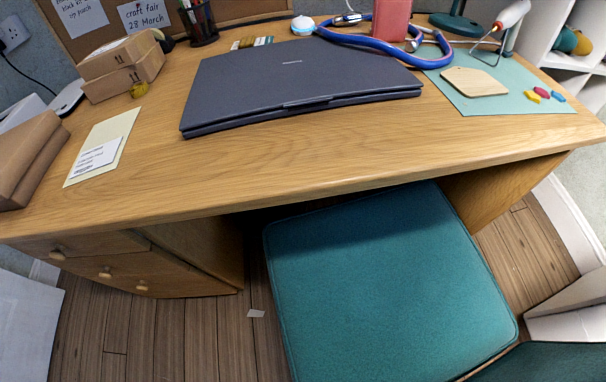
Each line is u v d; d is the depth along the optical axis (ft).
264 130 0.828
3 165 0.619
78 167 0.819
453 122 0.788
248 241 3.134
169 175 0.737
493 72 1.037
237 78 0.968
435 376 0.925
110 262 1.240
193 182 0.708
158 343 2.303
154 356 2.199
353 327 1.134
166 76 1.272
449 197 2.460
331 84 0.864
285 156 0.740
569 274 2.192
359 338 1.096
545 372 0.524
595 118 0.785
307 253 1.428
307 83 0.881
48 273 2.635
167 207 0.656
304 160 0.723
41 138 0.818
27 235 0.638
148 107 1.054
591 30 1.078
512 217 2.906
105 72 1.106
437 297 1.186
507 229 2.806
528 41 1.201
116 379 1.968
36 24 1.169
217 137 0.831
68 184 0.768
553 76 1.666
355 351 1.063
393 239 1.463
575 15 1.172
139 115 1.018
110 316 2.484
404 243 1.441
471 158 0.678
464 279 1.224
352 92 0.824
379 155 0.711
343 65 0.962
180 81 1.188
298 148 0.757
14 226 0.655
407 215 1.552
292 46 1.149
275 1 1.646
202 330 2.420
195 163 0.759
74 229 0.651
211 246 1.895
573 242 2.309
